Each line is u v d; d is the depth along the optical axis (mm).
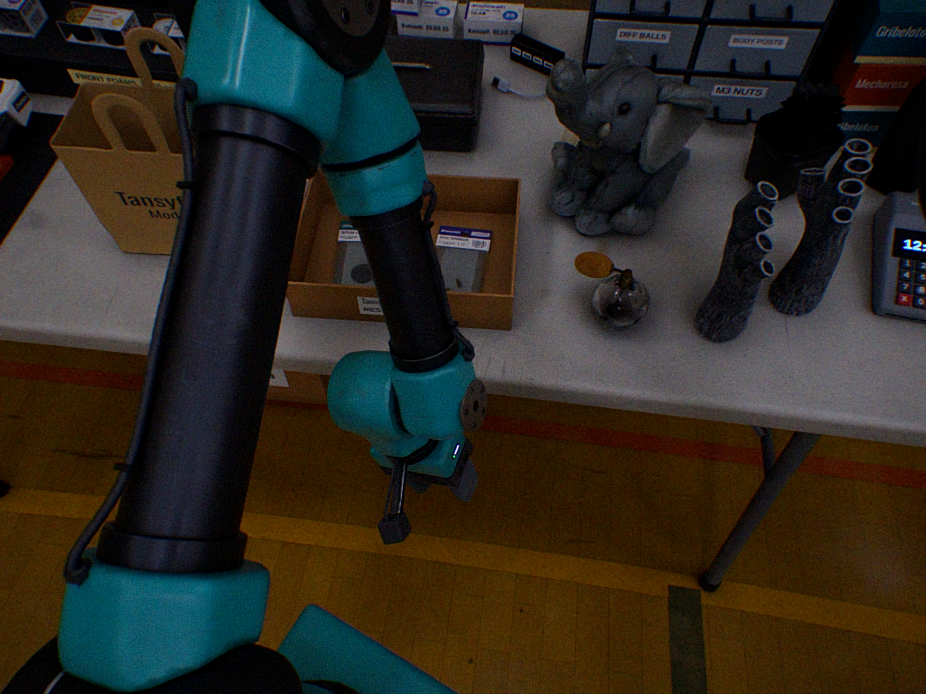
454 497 1599
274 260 459
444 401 672
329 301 925
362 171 560
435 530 1560
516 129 1151
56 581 1532
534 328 941
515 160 1113
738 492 1593
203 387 433
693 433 1671
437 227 1037
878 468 1618
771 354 910
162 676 404
